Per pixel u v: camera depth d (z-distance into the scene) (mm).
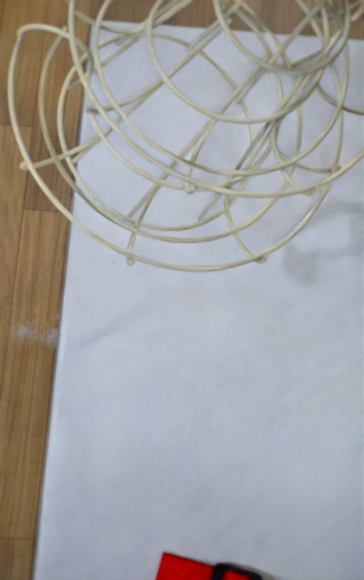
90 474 747
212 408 765
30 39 1731
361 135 837
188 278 795
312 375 775
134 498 743
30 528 1487
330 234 810
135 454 753
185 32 862
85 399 764
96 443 754
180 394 767
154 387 768
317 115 842
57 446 753
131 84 845
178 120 837
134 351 776
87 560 729
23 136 1676
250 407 766
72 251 800
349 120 841
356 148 833
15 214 1634
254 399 768
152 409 763
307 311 790
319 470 753
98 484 745
